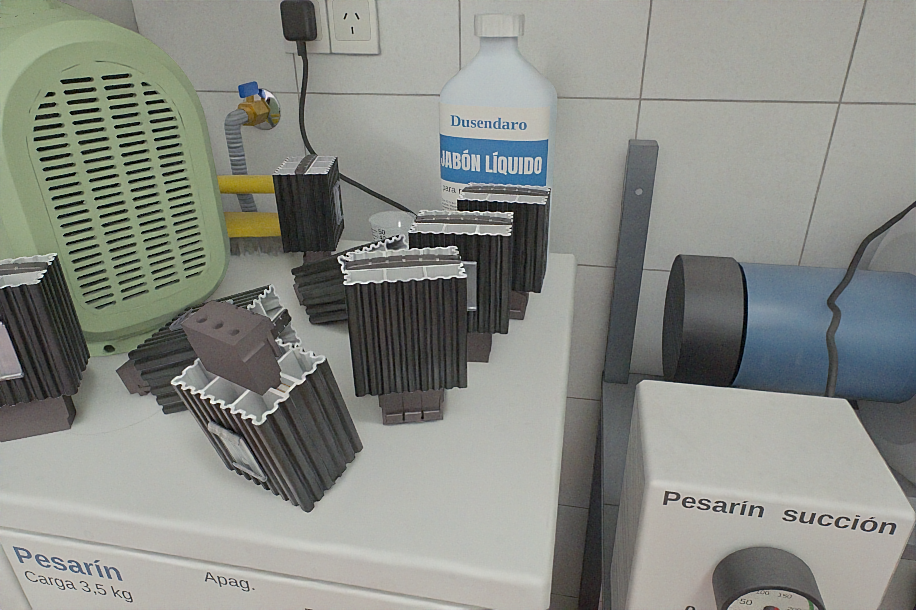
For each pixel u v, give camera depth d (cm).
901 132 64.2
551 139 55.4
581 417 87.7
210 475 37.0
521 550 31.8
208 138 48.7
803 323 54.5
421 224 43.9
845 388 56.1
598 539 91.2
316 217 58.4
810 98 64.5
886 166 65.9
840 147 66.0
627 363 77.4
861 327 53.7
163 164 46.3
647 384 43.3
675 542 36.3
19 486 36.3
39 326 36.5
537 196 49.4
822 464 35.8
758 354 55.6
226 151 80.2
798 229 70.5
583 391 85.7
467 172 56.7
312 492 34.1
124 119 42.9
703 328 55.6
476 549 31.9
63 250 42.2
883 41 61.1
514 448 38.9
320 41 70.9
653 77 66.5
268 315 44.0
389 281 35.1
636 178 67.2
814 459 36.2
